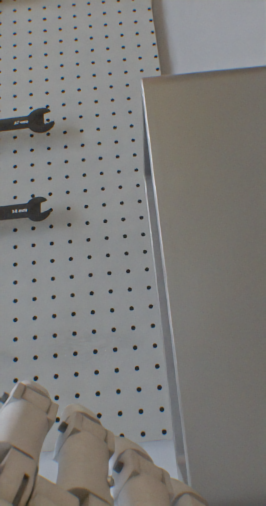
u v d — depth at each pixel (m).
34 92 0.694
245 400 0.268
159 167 0.322
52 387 0.546
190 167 0.321
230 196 0.313
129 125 0.669
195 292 0.291
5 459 0.092
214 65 0.731
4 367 0.556
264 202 0.310
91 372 0.551
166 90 0.344
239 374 0.273
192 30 0.757
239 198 0.312
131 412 0.534
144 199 0.627
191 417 0.265
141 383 0.545
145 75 0.699
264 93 0.341
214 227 0.305
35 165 0.651
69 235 0.612
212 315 0.285
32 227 0.618
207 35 0.752
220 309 0.286
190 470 0.256
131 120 0.672
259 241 0.301
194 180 0.318
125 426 0.529
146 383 0.544
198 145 0.327
